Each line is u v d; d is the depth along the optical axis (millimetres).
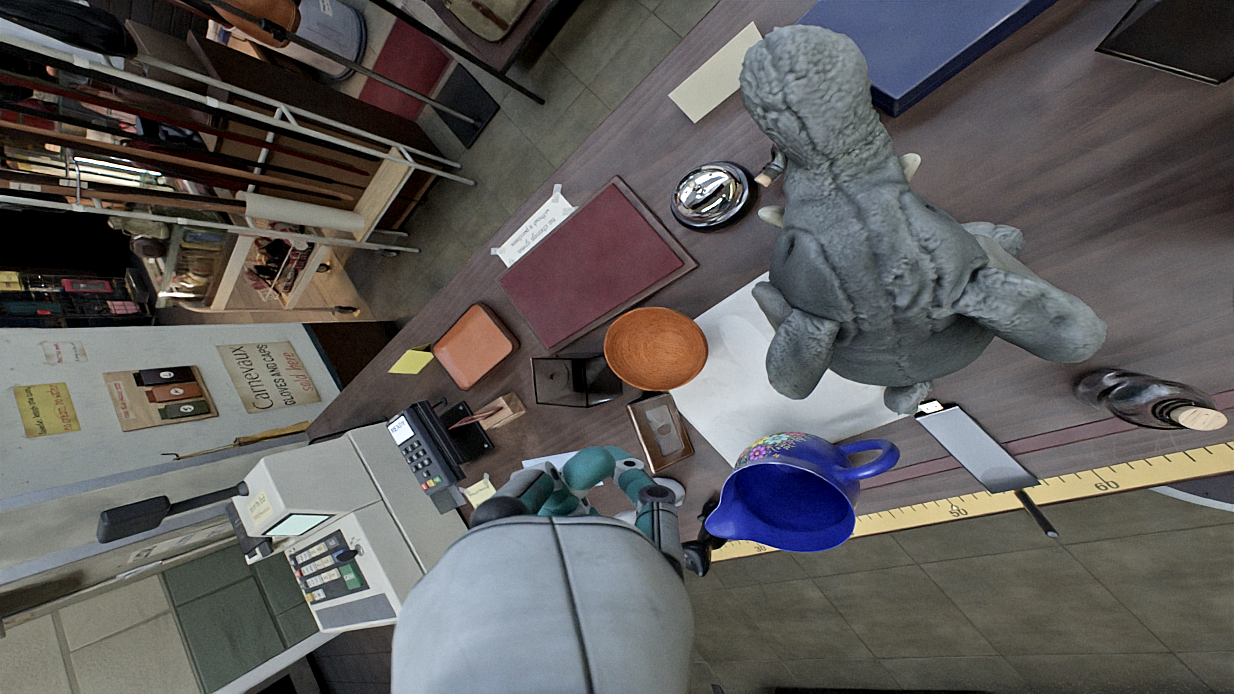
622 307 493
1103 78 274
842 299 193
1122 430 293
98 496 864
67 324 5337
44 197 1226
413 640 87
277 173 1594
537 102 1604
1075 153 286
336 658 3765
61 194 1267
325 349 2023
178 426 1457
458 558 96
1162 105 263
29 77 986
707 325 447
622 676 75
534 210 555
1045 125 292
